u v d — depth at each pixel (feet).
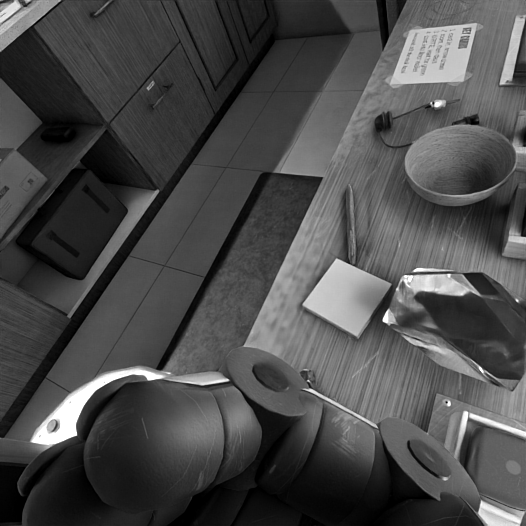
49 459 0.210
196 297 4.781
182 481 0.171
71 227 4.758
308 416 0.225
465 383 1.138
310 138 5.821
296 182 5.356
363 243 1.526
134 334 4.772
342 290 1.402
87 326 5.095
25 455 2.765
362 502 0.214
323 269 1.517
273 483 0.218
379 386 1.209
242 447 0.200
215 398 0.201
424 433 0.269
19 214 4.087
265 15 7.080
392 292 1.372
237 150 6.226
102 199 5.125
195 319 4.583
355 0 6.617
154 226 5.814
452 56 1.996
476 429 0.916
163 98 5.330
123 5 4.482
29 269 5.557
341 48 6.963
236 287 4.663
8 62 4.342
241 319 4.383
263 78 7.231
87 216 4.946
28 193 4.147
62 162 4.456
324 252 1.561
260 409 0.211
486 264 1.321
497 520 0.872
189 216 5.691
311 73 6.813
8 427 4.538
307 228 1.660
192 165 6.384
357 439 0.226
